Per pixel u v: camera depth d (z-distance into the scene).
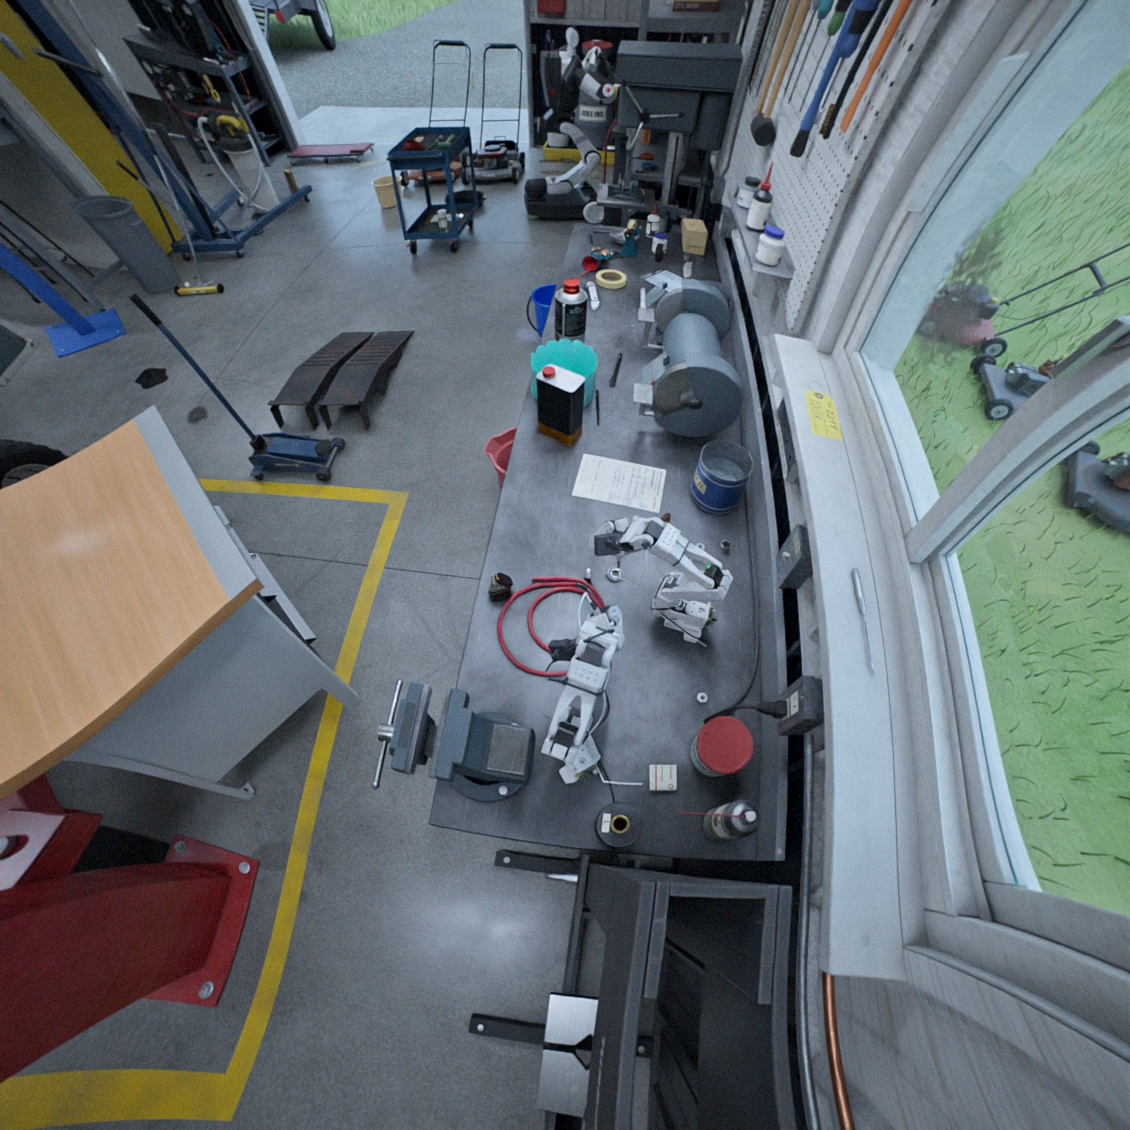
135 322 3.364
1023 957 0.371
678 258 1.930
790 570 0.924
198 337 3.204
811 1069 0.570
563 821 0.949
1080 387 0.376
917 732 0.561
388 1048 1.371
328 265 3.609
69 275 3.222
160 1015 1.405
